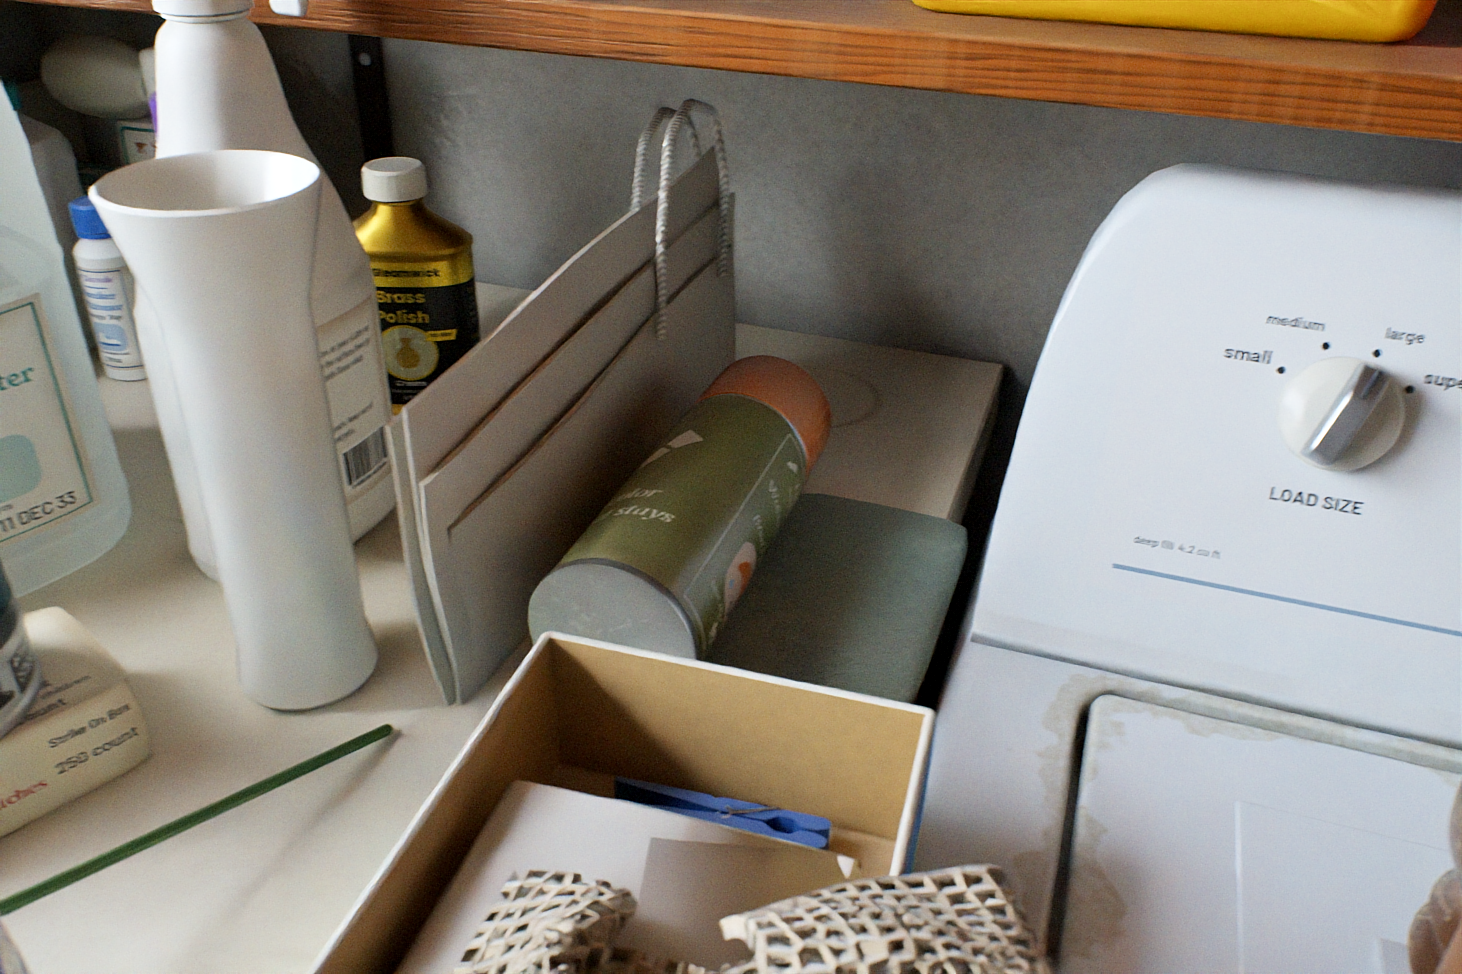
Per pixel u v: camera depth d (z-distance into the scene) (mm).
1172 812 405
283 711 440
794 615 482
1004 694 457
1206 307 447
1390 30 401
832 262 720
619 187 743
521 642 477
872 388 682
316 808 399
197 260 344
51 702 389
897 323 725
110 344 656
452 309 614
